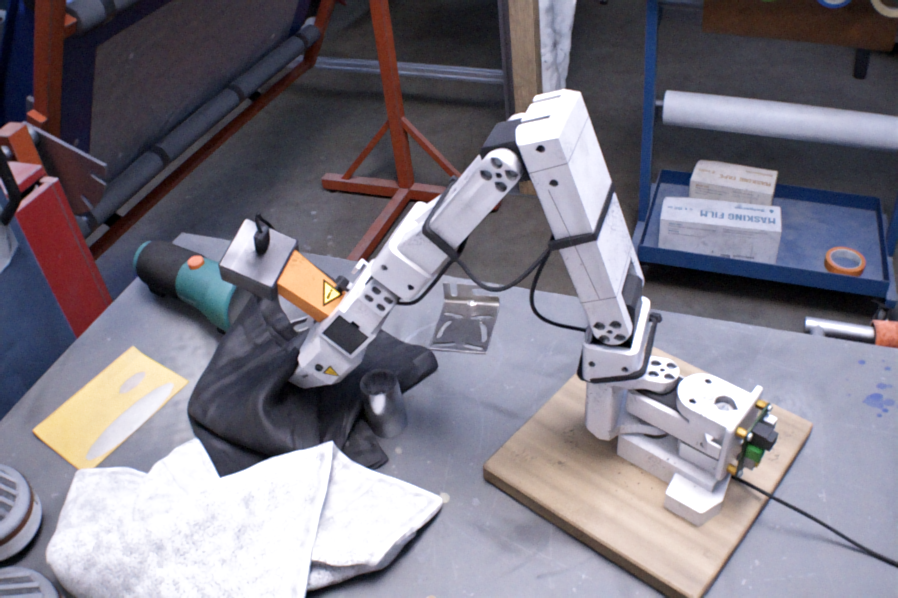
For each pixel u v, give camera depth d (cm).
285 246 52.7
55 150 111.5
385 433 58.2
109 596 44.6
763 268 183.5
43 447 60.8
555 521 50.5
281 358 63.2
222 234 247.5
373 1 209.0
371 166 270.9
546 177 39.6
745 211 189.3
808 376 58.4
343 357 53.9
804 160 246.4
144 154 158.7
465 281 72.3
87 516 49.6
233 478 47.6
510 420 58.6
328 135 293.2
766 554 47.0
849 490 49.7
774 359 60.3
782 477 50.5
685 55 319.0
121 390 64.8
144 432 61.3
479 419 59.0
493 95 305.1
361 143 285.1
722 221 187.0
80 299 89.6
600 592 46.6
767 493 47.5
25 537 51.5
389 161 272.3
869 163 241.4
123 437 60.6
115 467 57.2
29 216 80.5
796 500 49.8
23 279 69.6
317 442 56.4
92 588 44.8
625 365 45.6
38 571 51.2
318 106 314.6
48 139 110.6
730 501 48.7
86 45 117.2
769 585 45.2
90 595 45.2
